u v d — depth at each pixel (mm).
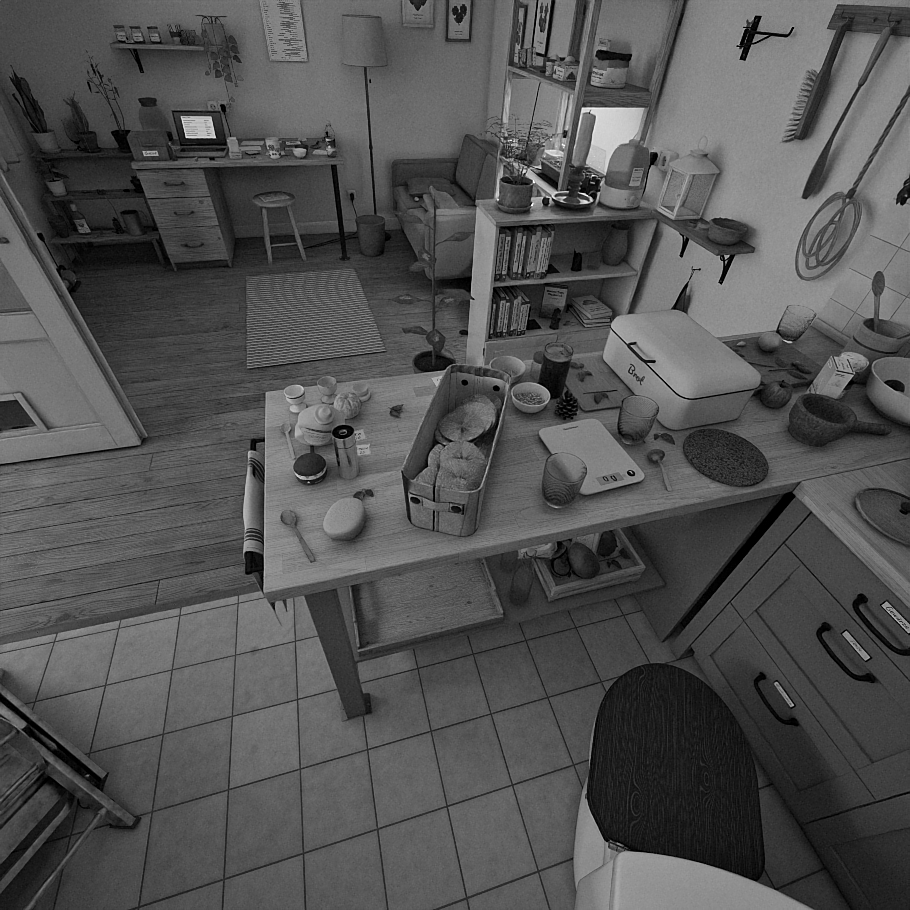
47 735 1286
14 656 1606
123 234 3591
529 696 1584
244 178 3963
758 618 1304
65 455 2274
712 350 1192
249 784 1379
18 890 1201
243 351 2968
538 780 1416
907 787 990
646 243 2282
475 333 2545
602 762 1079
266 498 988
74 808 1323
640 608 1830
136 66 3343
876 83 1352
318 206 4254
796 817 1366
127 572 1847
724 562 1367
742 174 1808
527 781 1413
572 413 1201
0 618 1697
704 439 1165
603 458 1091
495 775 1421
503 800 1378
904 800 1000
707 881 684
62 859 1149
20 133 3367
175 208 3417
